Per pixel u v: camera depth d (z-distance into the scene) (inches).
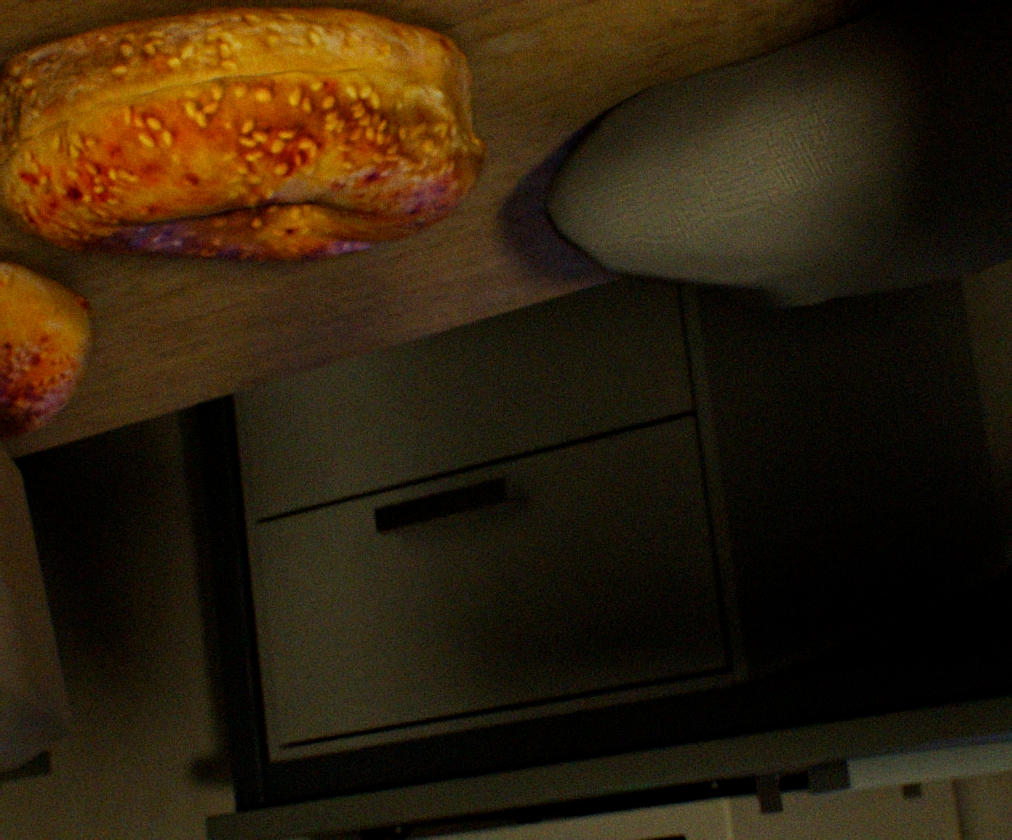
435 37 17.44
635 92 19.91
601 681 85.91
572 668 86.74
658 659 84.47
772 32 18.84
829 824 92.24
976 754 81.45
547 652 87.48
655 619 84.67
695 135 18.77
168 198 16.54
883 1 18.44
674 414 84.87
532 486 88.45
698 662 83.44
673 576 84.34
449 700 90.14
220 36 16.32
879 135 17.80
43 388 23.01
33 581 14.71
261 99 16.19
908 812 97.32
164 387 28.98
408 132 16.97
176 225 17.86
